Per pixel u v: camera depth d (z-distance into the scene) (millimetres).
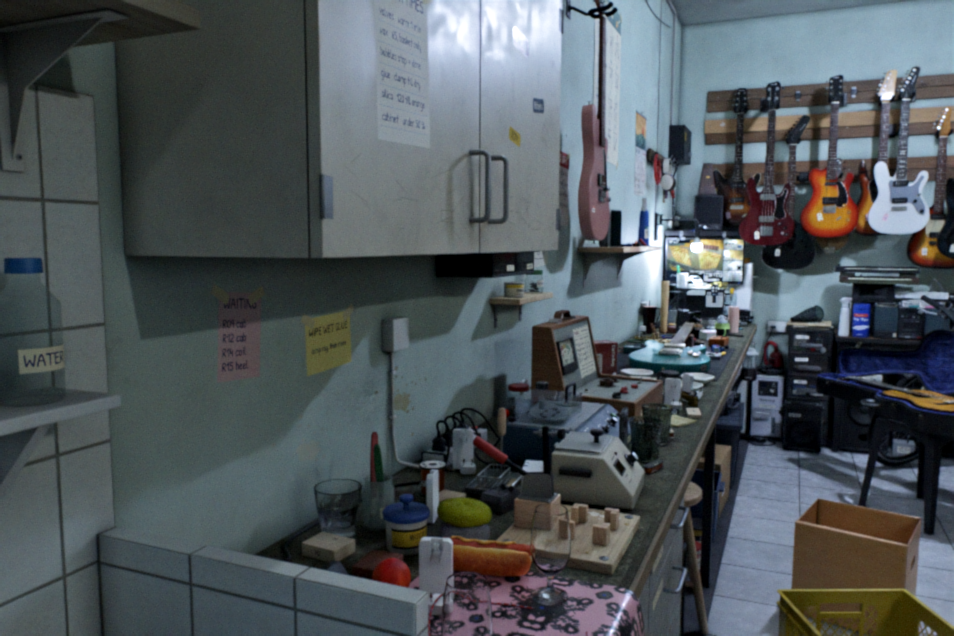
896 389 3749
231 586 868
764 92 5111
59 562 906
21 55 804
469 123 1222
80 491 929
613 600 1086
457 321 1974
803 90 5015
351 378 1508
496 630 1004
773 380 4963
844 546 2546
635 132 3990
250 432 1231
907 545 2443
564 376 2129
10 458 791
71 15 753
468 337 2046
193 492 1118
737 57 5176
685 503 2528
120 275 979
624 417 1603
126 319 991
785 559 3129
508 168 1293
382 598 786
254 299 1223
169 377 1064
